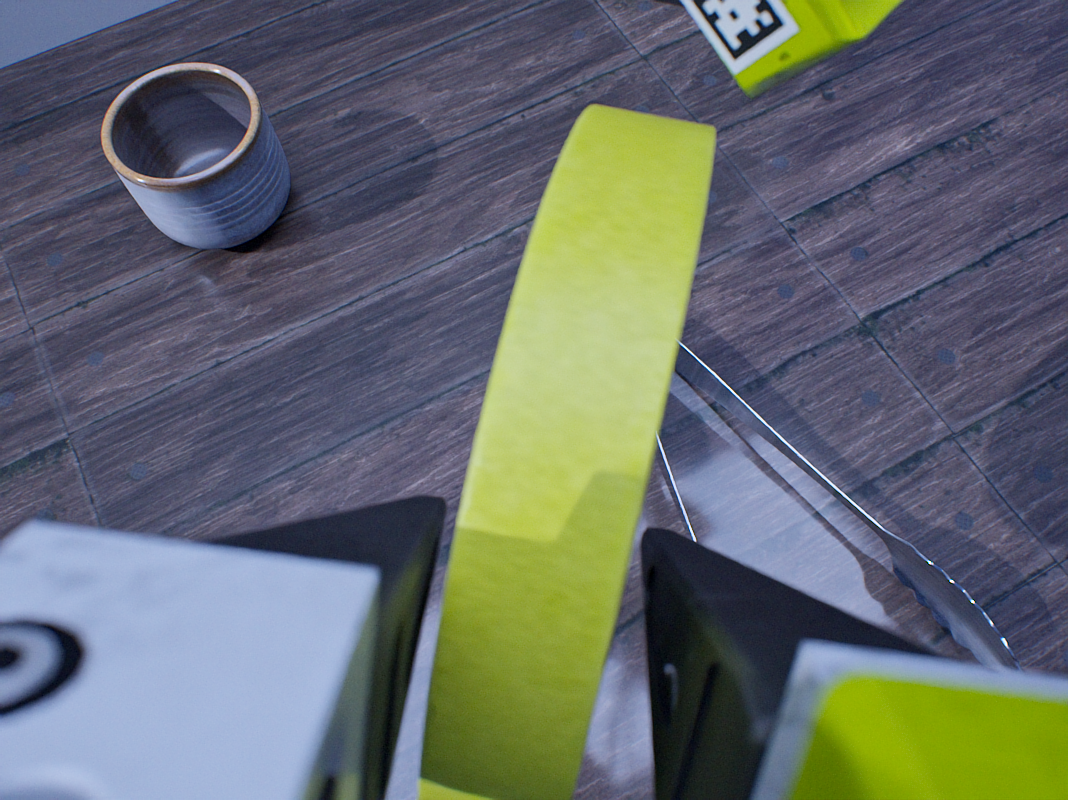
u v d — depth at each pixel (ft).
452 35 1.760
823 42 0.353
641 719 1.214
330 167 1.630
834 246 1.527
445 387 1.435
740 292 1.494
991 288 1.484
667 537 0.375
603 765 1.191
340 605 0.165
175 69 1.434
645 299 0.305
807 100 1.665
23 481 1.386
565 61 1.723
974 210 1.551
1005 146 1.607
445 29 1.768
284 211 1.591
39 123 1.694
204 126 1.560
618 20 1.765
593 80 1.701
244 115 1.520
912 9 1.756
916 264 1.508
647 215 0.324
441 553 1.320
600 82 1.698
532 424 0.294
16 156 1.661
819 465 1.361
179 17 1.802
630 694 1.228
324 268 1.537
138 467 1.391
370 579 0.175
